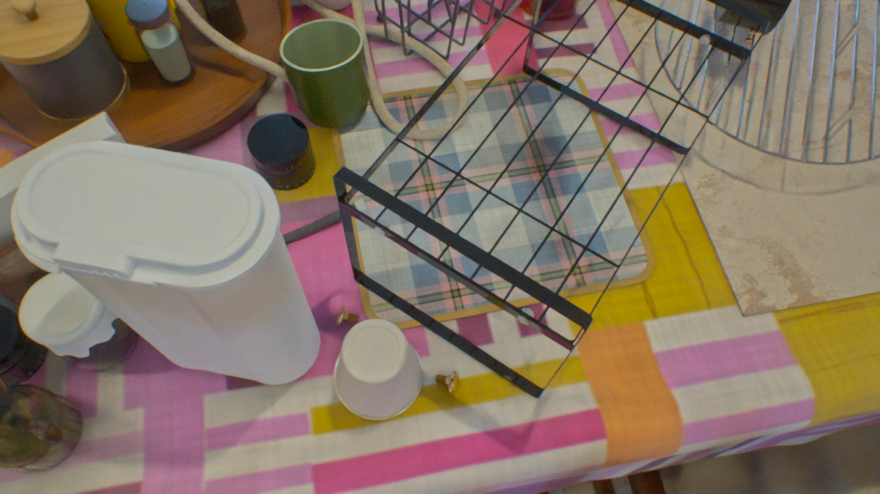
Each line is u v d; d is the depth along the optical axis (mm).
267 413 566
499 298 456
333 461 544
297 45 671
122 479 537
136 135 678
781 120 720
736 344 604
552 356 595
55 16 610
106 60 654
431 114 712
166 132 680
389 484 538
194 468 543
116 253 361
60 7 616
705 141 704
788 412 578
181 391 573
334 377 575
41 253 371
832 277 635
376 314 607
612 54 761
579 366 591
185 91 705
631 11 789
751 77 747
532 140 699
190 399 570
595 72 748
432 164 683
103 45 648
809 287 629
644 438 562
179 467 544
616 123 716
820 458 816
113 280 398
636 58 755
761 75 748
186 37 740
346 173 456
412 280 623
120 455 548
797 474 807
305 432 560
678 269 638
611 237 649
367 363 496
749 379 584
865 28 786
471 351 591
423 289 619
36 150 500
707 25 781
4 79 707
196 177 387
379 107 700
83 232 369
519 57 755
